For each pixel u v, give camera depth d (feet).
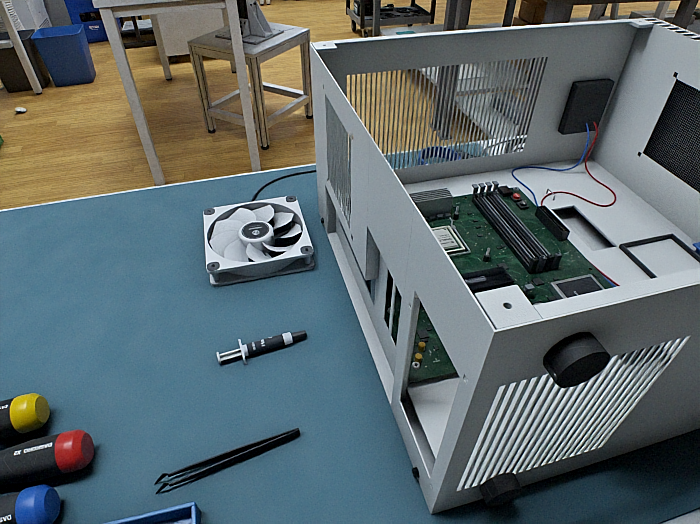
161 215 2.022
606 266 1.655
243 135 8.003
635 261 1.661
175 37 10.280
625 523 1.093
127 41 12.012
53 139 7.975
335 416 1.313
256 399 1.353
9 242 1.890
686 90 1.692
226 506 1.131
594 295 0.681
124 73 5.618
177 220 1.994
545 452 1.149
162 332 1.539
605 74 1.939
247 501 1.140
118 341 1.510
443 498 1.057
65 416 1.309
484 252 1.674
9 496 1.048
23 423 1.205
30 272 1.755
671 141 1.849
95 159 7.440
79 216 2.020
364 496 1.149
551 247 1.693
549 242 1.715
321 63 1.421
